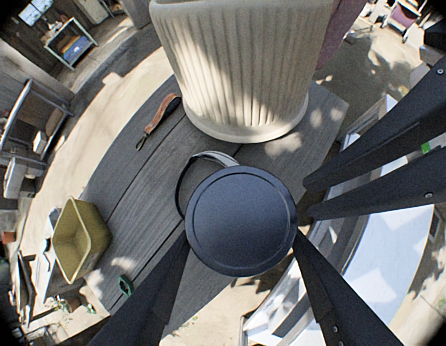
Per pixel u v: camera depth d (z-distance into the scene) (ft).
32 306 1.425
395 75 2.678
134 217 0.982
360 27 3.383
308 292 0.189
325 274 0.171
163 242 0.918
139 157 1.088
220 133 0.850
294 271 1.800
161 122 1.109
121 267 0.905
